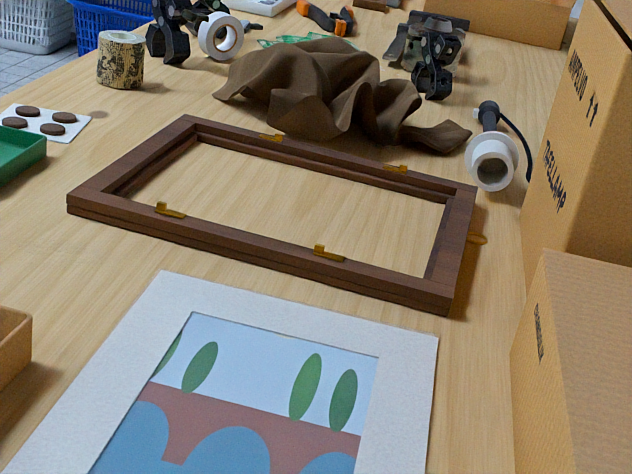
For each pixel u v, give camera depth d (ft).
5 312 1.500
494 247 2.322
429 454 1.491
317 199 2.412
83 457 1.332
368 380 1.657
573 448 1.144
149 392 1.511
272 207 2.311
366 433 1.503
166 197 2.254
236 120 2.900
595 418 1.216
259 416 1.503
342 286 1.964
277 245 1.995
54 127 2.513
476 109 3.327
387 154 2.850
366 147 2.878
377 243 2.220
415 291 1.922
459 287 2.076
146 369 1.561
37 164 2.304
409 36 3.580
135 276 1.864
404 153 2.888
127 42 2.922
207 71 3.366
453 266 2.053
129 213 2.029
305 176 2.552
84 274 1.835
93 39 11.139
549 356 1.420
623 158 1.684
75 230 2.006
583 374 1.317
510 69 4.304
